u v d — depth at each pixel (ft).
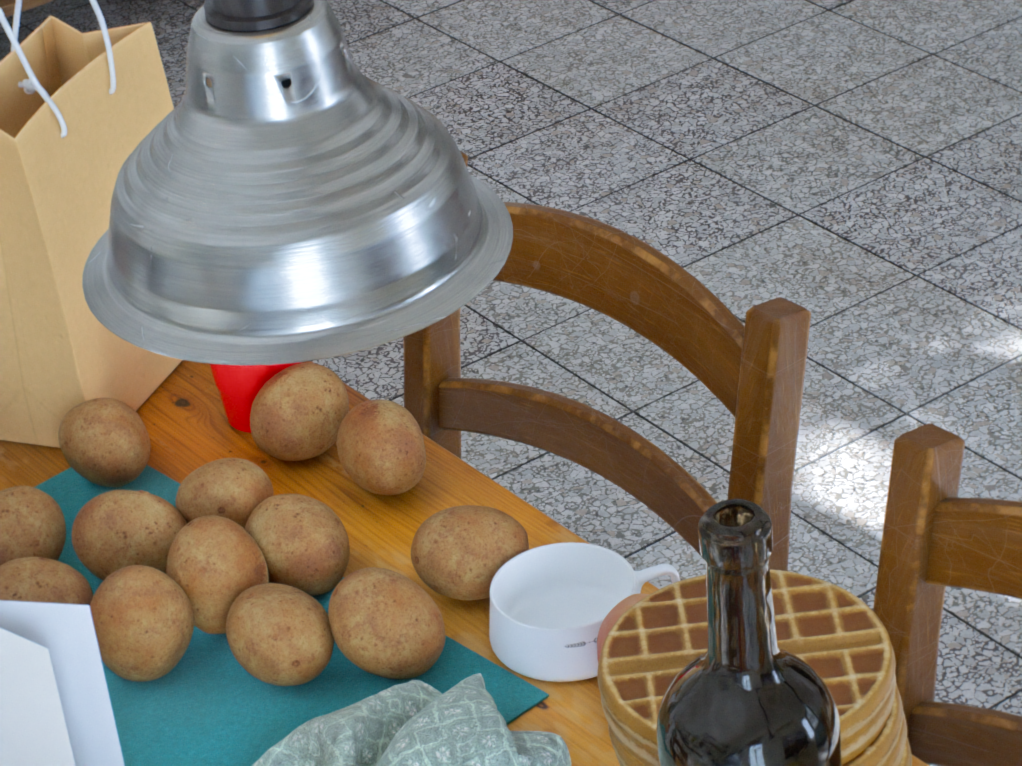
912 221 12.908
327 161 4.392
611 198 13.389
